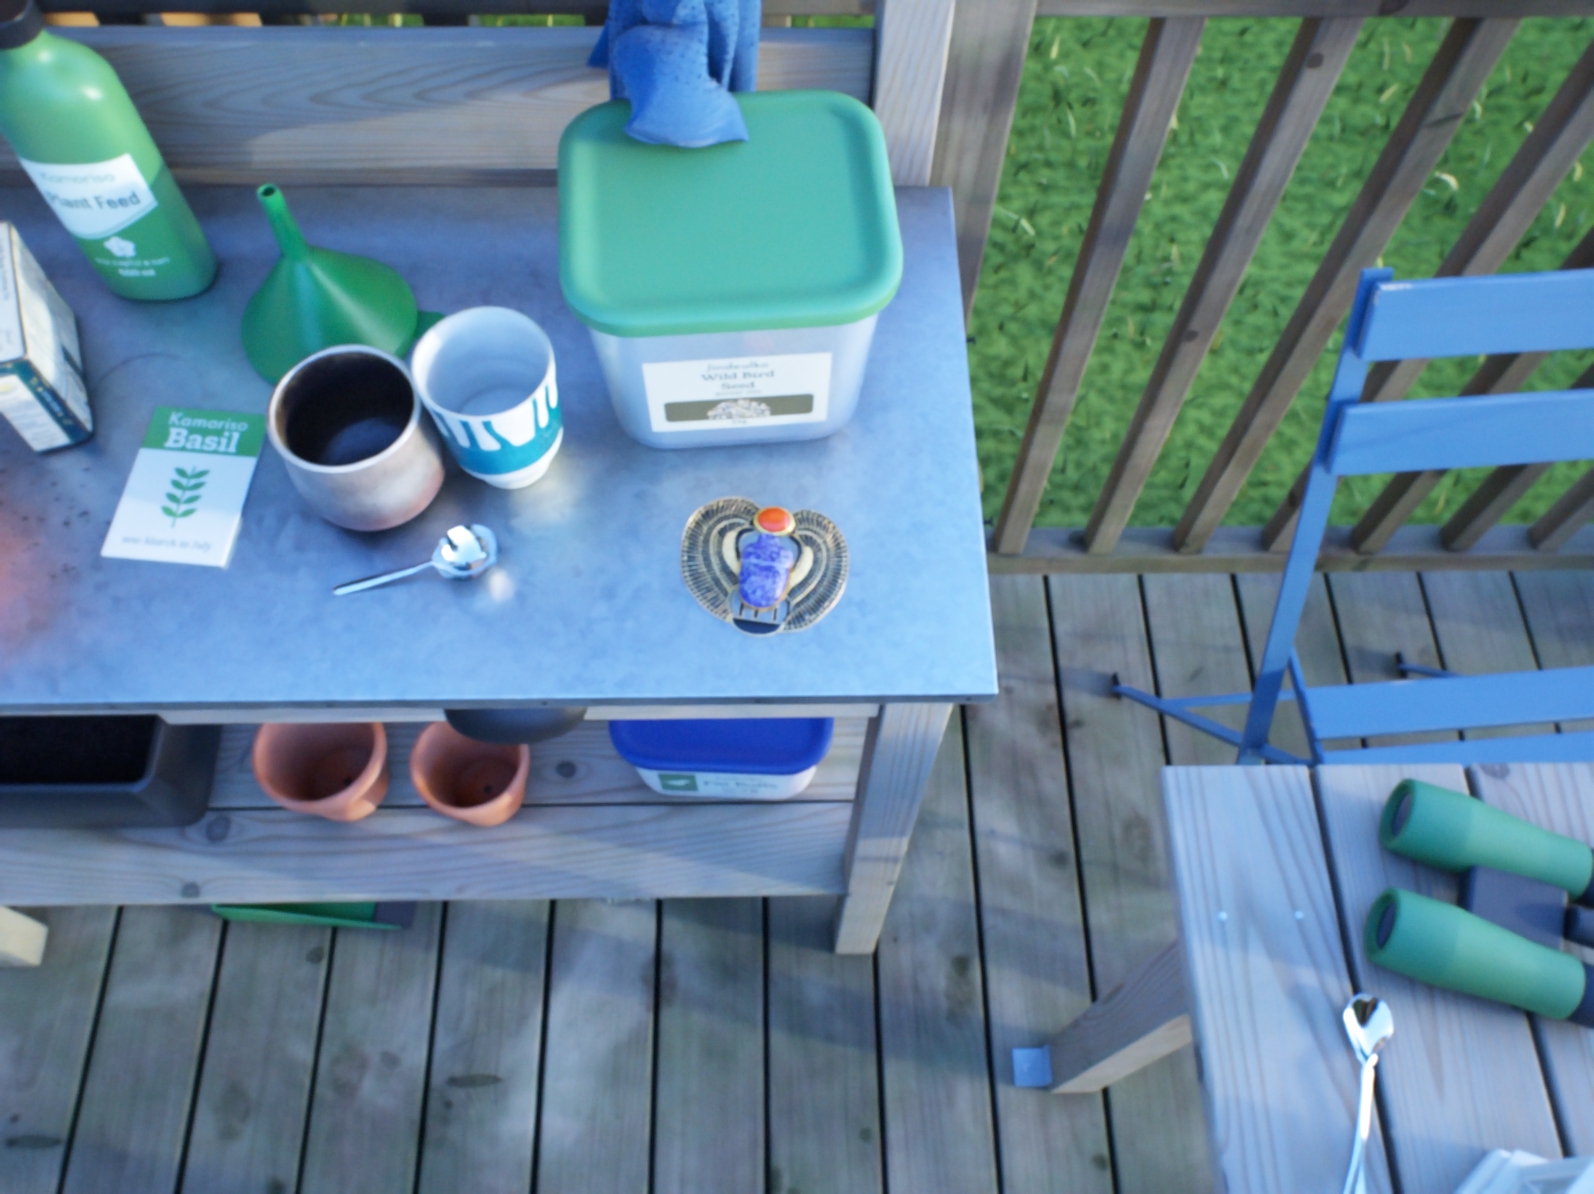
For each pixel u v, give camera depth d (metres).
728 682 0.770
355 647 0.776
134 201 0.809
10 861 1.280
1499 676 1.162
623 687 0.767
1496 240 1.130
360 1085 1.455
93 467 0.829
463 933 1.531
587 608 0.790
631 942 1.530
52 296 0.849
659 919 1.572
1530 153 1.059
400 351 0.866
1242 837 0.846
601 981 1.510
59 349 0.817
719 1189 1.414
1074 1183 1.422
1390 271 0.944
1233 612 1.738
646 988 1.507
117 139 0.772
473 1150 1.427
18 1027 1.476
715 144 0.763
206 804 1.300
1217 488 1.489
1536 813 0.857
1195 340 1.246
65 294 0.890
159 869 1.279
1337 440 1.009
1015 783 1.626
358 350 0.770
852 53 0.862
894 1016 1.498
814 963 1.523
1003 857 1.584
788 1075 1.467
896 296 0.901
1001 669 1.695
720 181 0.751
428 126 0.910
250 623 0.782
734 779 1.251
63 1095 1.445
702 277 0.719
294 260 0.812
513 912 1.543
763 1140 1.438
